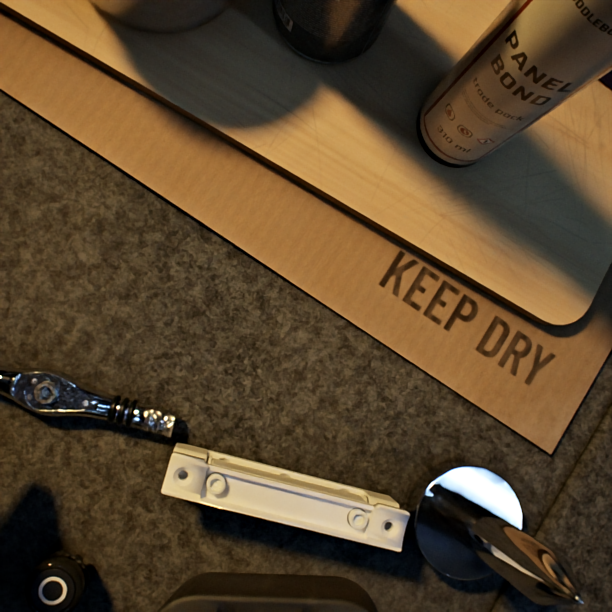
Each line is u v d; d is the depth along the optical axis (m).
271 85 0.394
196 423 0.393
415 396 0.412
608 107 0.423
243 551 0.392
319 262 0.404
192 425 0.392
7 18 0.387
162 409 0.378
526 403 0.417
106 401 0.371
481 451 0.416
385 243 0.410
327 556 0.399
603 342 0.426
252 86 0.392
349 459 0.404
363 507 0.362
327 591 0.136
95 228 0.391
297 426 0.401
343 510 0.365
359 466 0.405
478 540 0.347
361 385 0.408
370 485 0.405
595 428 0.427
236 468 0.365
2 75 0.385
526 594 0.297
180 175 0.394
